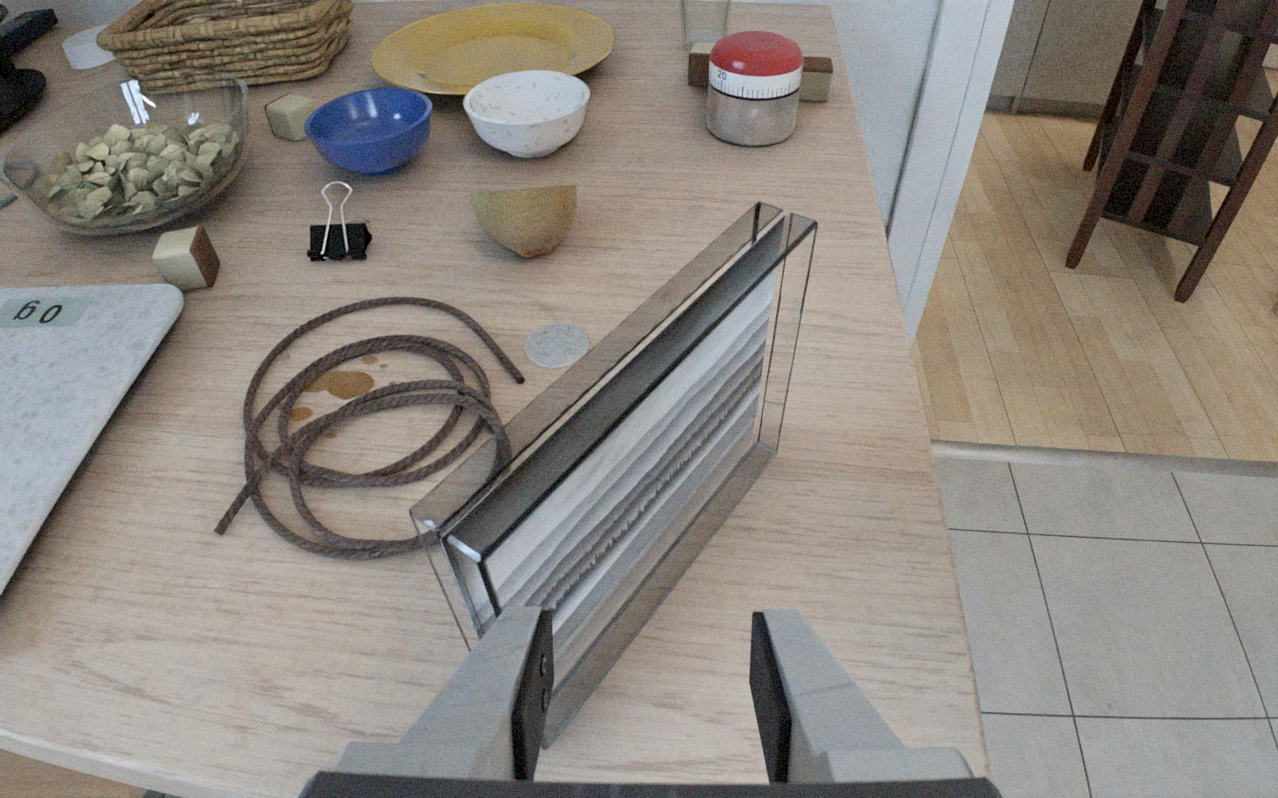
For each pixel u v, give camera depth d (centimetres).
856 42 74.6
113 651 25.3
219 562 28.0
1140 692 96.7
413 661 25.2
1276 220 179.7
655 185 46.7
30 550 28.3
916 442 31.6
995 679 99.3
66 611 26.4
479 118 46.1
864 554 27.8
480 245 42.5
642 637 25.7
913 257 91.1
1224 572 109.0
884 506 29.3
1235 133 148.4
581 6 70.9
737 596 26.7
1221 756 89.5
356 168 46.0
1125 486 121.4
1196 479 121.8
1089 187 189.2
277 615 26.4
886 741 9.7
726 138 50.0
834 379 34.4
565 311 38.2
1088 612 105.6
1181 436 128.7
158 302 36.7
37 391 32.3
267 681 24.7
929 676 24.5
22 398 32.0
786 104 48.2
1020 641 103.0
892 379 34.3
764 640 13.0
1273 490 119.5
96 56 66.3
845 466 30.8
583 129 52.3
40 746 22.9
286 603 26.8
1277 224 178.4
